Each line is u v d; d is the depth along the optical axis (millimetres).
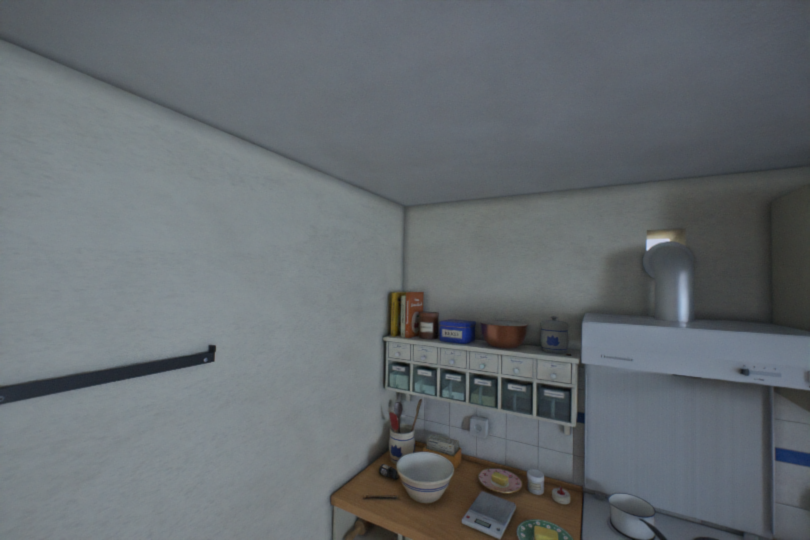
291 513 1309
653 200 1476
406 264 2051
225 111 934
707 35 616
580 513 1406
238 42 660
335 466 1530
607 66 708
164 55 703
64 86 745
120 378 818
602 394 1517
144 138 877
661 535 1130
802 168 1262
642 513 1351
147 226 884
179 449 955
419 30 618
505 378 1625
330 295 1496
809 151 1119
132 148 854
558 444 1614
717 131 991
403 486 1486
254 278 1162
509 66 715
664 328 1074
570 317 1616
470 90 807
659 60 686
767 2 542
